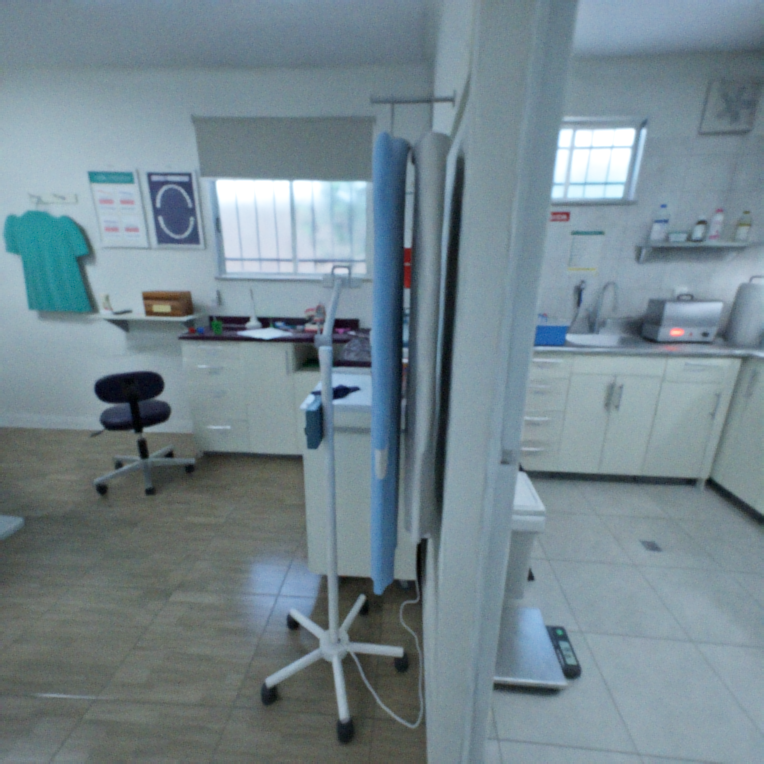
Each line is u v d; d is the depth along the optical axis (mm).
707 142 2524
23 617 1641
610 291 2813
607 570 1909
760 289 2400
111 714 1297
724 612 1699
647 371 2386
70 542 2062
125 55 2438
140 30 2170
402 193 871
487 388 781
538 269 696
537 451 2584
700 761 1200
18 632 1577
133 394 2250
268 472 2741
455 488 850
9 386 3352
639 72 2442
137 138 2736
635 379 2405
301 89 2585
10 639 1549
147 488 2434
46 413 3404
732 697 1374
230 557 1959
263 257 2963
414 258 879
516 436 789
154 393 2364
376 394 843
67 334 3183
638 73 2444
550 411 2499
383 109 2585
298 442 2836
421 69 2487
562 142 2623
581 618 1651
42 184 2866
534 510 1575
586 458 2575
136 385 2267
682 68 2422
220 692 1358
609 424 2498
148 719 1282
